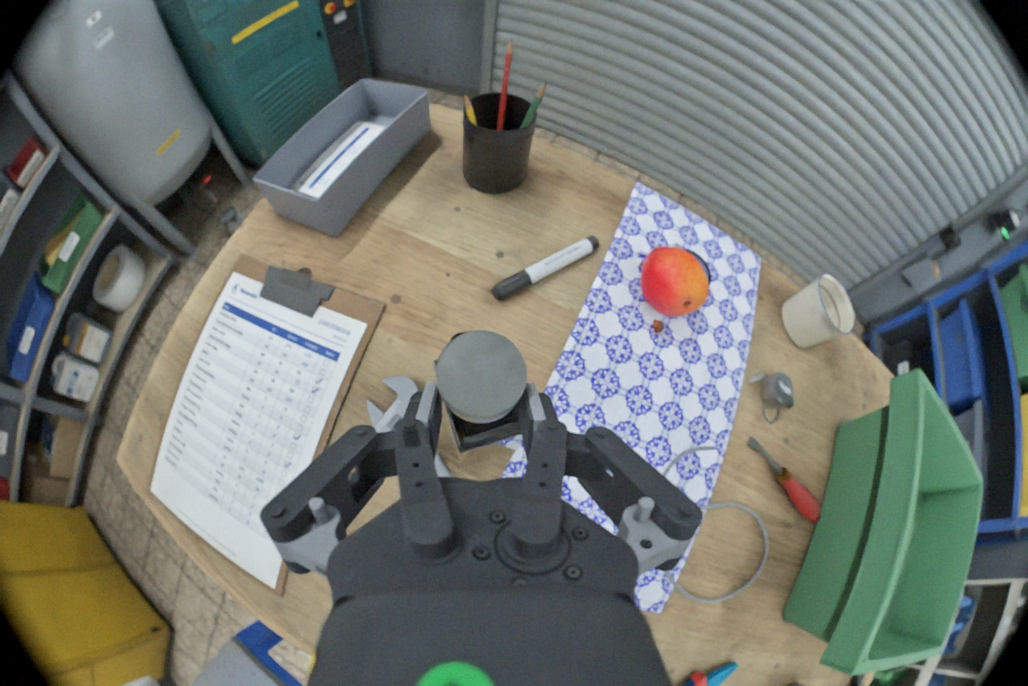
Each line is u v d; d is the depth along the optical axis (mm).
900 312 1301
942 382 830
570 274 379
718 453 330
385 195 390
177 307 1177
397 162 402
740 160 1288
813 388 372
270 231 360
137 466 244
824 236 1307
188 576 816
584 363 347
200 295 324
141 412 266
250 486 266
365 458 120
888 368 1324
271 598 234
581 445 132
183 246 1176
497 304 358
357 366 320
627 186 435
